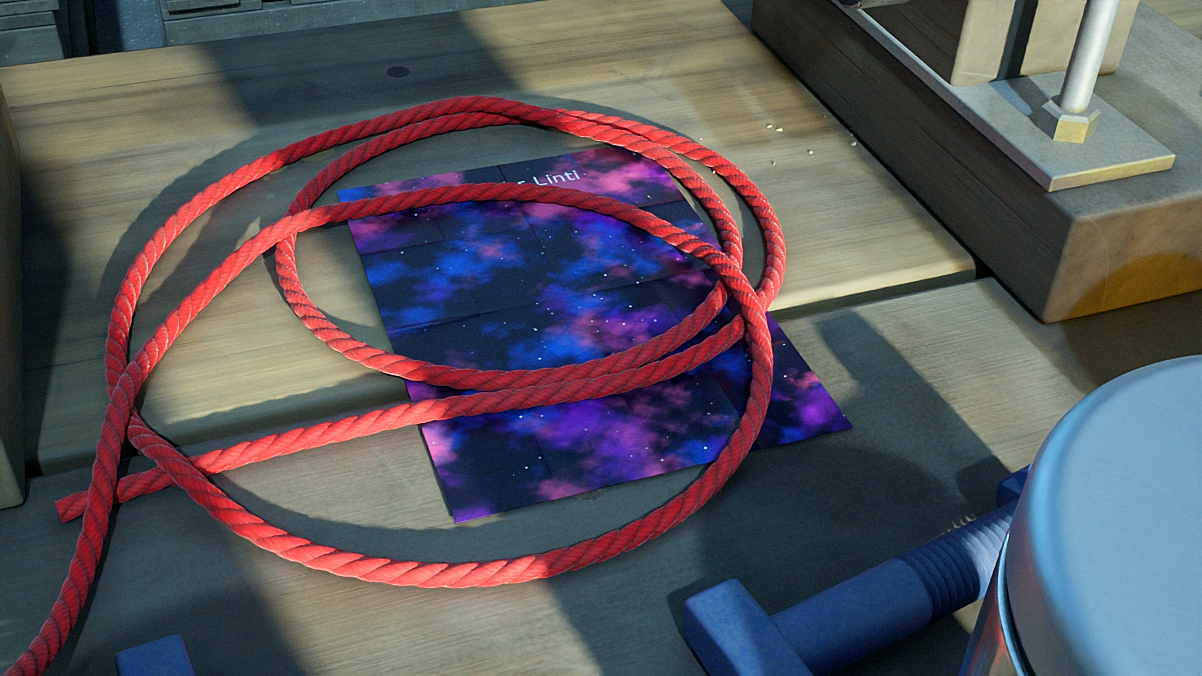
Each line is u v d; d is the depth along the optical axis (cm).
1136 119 45.4
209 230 46.1
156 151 50.1
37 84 54.0
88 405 38.7
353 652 32.0
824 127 53.4
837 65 53.0
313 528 35.1
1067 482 17.2
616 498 36.4
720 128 53.1
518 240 45.9
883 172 50.8
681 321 41.7
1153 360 42.1
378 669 31.6
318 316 41.4
